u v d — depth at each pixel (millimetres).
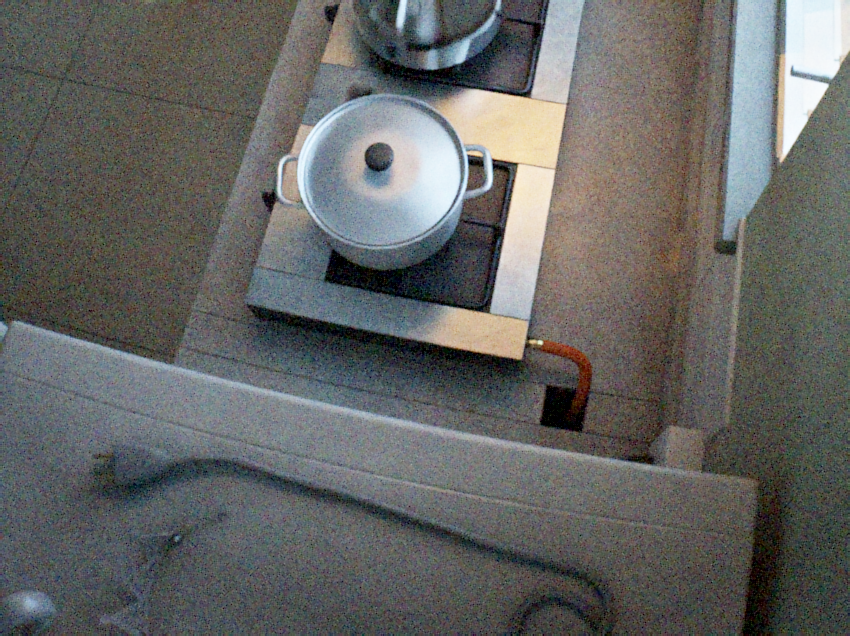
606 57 1369
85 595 507
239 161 2224
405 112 1080
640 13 1413
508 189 1165
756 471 650
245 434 574
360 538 539
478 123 1220
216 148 2242
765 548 577
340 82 1253
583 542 539
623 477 562
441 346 1064
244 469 561
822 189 637
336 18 1310
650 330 1144
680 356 1067
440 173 1034
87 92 2323
